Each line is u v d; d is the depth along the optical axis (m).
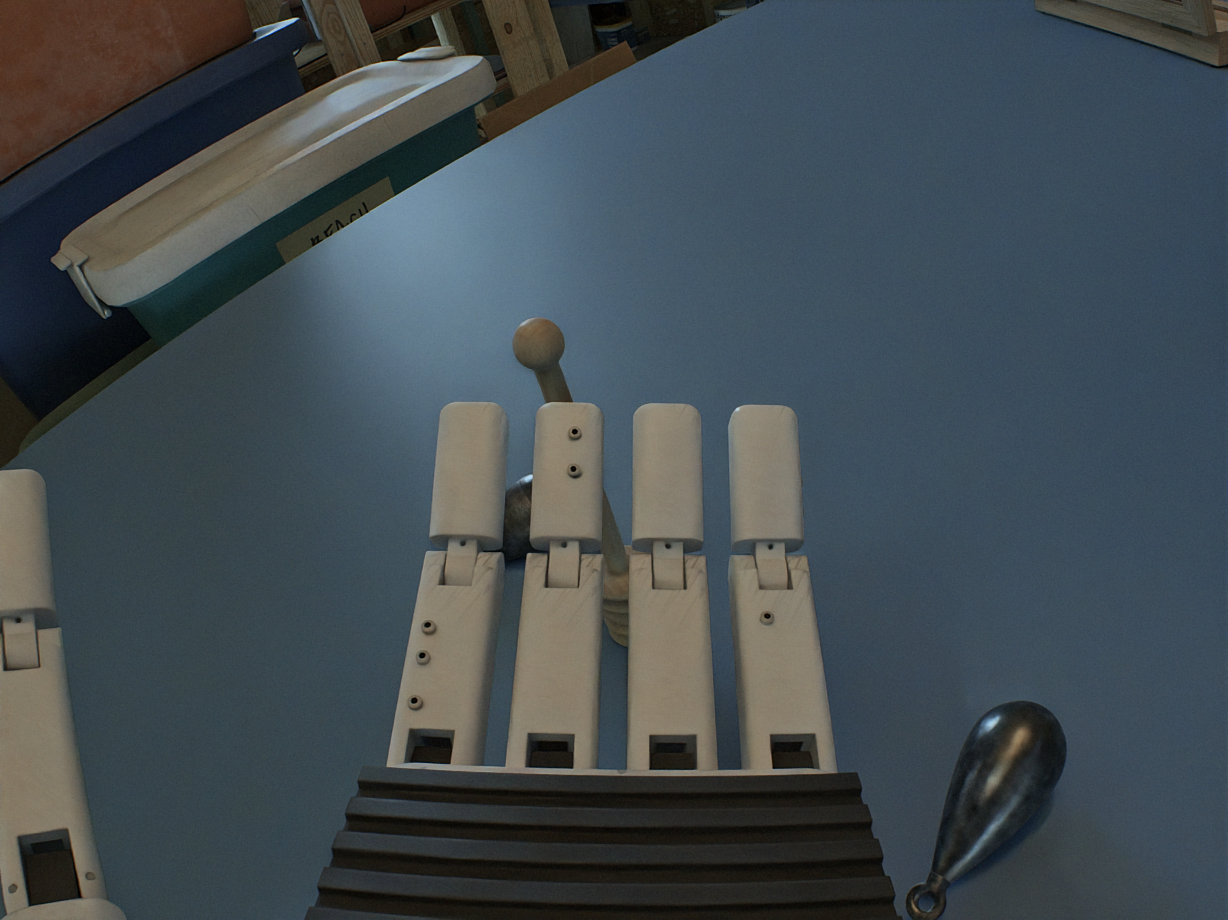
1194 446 0.263
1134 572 0.235
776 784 0.121
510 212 0.559
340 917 0.096
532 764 0.142
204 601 0.339
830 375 0.343
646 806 0.119
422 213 0.604
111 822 0.262
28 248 0.879
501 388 0.399
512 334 0.434
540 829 0.114
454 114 0.788
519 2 1.646
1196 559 0.231
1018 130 0.476
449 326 0.459
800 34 0.727
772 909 0.100
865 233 0.422
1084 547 0.248
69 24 0.840
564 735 0.144
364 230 0.612
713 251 0.446
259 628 0.318
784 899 0.100
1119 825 0.183
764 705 0.147
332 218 0.766
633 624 0.160
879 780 0.213
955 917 0.180
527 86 1.732
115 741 0.291
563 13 3.526
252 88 1.010
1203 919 0.158
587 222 0.514
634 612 0.161
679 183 0.525
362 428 0.405
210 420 0.457
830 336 0.363
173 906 0.231
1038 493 0.269
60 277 0.926
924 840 0.197
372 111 0.787
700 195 0.503
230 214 0.673
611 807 0.119
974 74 0.562
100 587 0.367
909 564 0.263
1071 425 0.287
